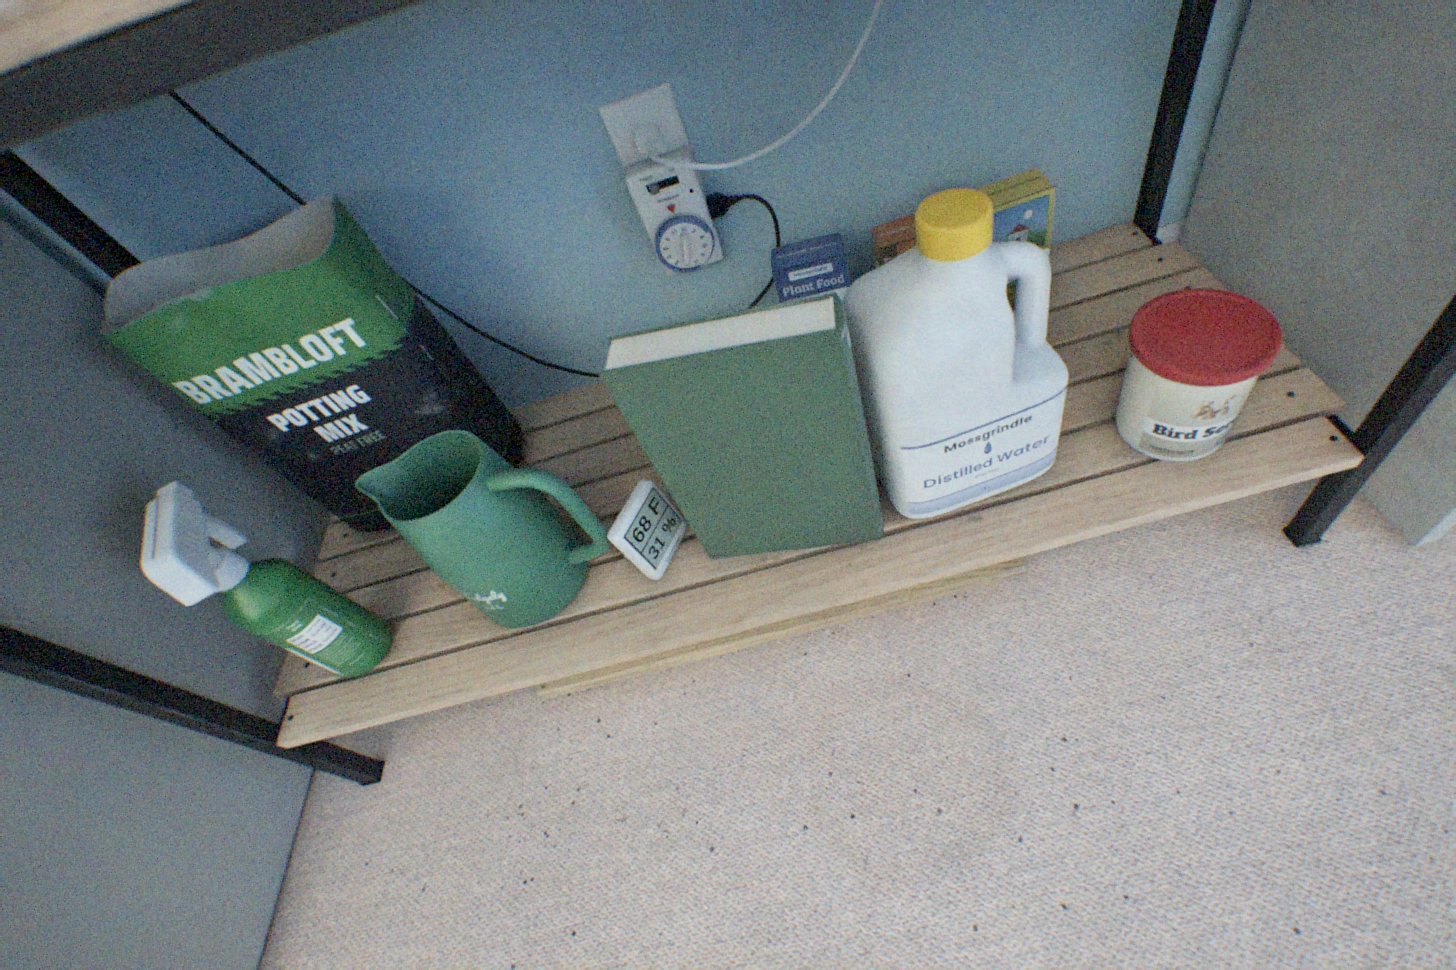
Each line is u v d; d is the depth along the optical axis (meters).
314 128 0.578
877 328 0.438
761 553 0.590
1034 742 0.572
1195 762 0.534
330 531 0.747
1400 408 0.468
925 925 0.513
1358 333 0.586
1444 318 0.421
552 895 0.591
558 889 0.593
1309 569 0.602
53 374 0.581
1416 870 0.465
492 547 0.518
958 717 0.600
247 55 0.209
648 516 0.574
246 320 0.513
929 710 0.610
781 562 0.586
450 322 0.747
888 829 0.559
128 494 0.614
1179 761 0.537
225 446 0.728
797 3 0.564
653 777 0.634
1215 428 0.509
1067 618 0.629
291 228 0.566
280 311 0.515
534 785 0.657
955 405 0.462
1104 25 0.616
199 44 0.205
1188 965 0.463
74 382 0.596
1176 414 0.502
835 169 0.682
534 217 0.670
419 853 0.643
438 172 0.622
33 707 0.504
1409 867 0.467
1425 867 0.465
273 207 0.622
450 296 0.722
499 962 0.569
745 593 0.569
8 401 0.544
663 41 0.570
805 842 0.569
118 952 0.514
